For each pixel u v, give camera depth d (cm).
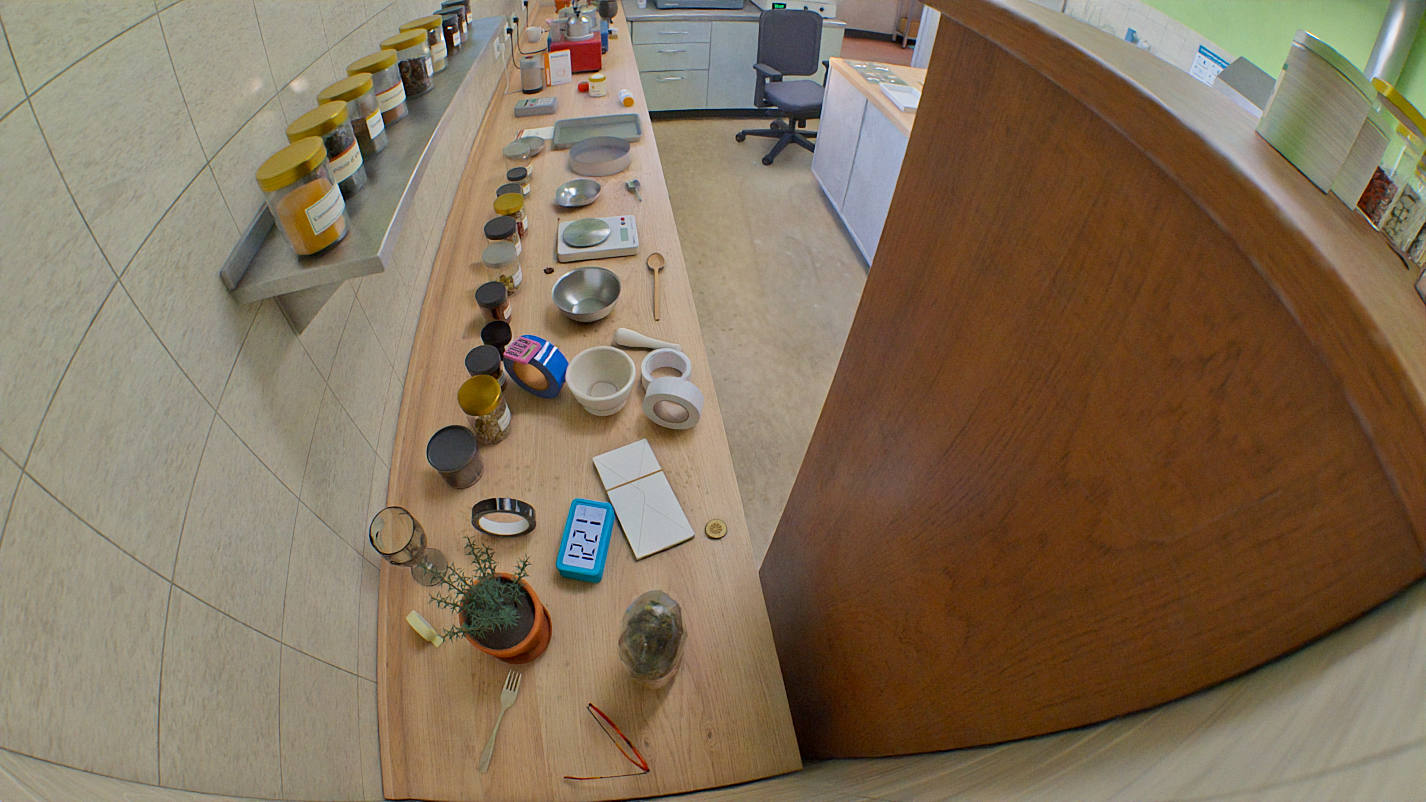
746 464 204.6
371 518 79.4
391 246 51.9
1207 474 17.6
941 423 43.3
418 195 114.6
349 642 62.3
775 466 204.6
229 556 40.4
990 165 31.7
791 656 99.1
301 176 40.8
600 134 182.8
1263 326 13.9
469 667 75.7
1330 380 10.5
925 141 38.9
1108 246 23.0
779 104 308.7
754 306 256.9
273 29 44.8
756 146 360.2
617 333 117.3
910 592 50.3
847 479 65.5
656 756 69.9
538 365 100.9
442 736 67.7
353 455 76.3
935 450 44.6
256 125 46.6
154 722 21.3
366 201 54.8
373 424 85.7
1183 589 18.6
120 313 26.8
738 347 240.3
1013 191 30.0
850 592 66.8
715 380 228.4
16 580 11.5
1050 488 30.0
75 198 19.0
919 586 48.4
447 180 138.8
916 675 48.8
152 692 22.7
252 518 46.3
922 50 407.9
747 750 71.1
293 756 39.6
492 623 65.6
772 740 72.2
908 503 50.2
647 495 96.5
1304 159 20.1
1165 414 20.4
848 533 66.4
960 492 41.0
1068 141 24.0
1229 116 23.1
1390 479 6.9
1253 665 13.1
